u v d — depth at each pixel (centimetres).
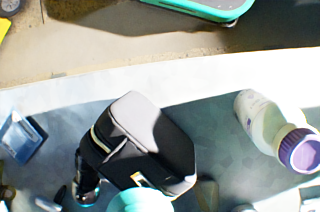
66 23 96.1
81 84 24.8
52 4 94.3
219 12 63.0
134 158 15.1
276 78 21.6
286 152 11.2
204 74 22.6
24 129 26.8
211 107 23.5
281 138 12.0
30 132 26.9
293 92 21.7
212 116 23.7
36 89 25.8
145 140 15.4
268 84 21.9
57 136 27.3
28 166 29.8
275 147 12.4
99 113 25.5
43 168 29.4
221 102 23.2
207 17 70.4
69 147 27.5
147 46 94.5
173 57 94.4
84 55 99.4
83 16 94.2
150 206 8.3
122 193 8.8
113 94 24.6
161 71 23.1
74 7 93.5
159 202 8.9
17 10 93.6
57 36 98.5
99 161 15.9
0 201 31.6
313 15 80.3
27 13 97.1
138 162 15.1
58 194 28.7
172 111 24.2
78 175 24.8
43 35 99.2
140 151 14.9
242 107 19.1
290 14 81.8
